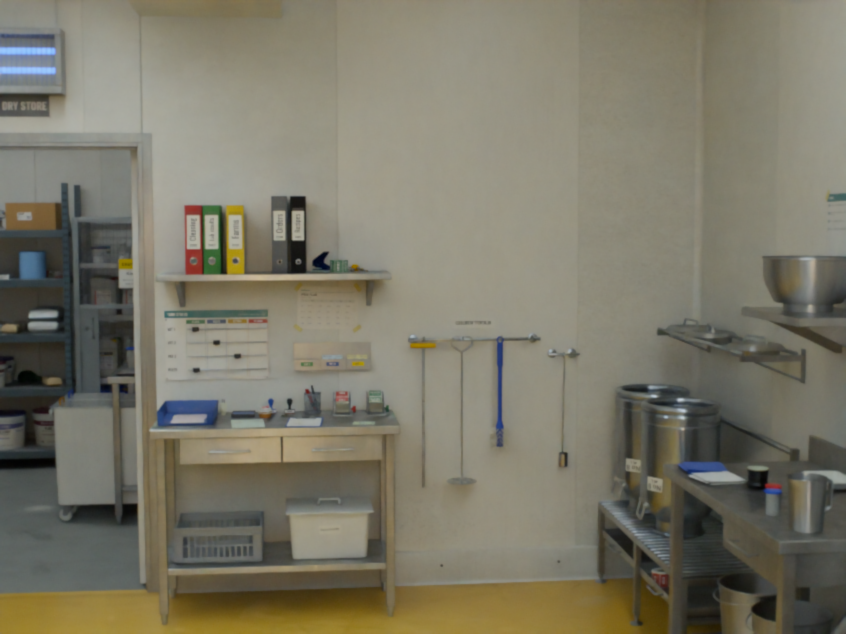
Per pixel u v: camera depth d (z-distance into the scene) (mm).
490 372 5915
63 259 8571
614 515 5658
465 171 5821
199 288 5729
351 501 5657
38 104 5576
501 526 5984
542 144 5851
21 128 5580
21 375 9003
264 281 5760
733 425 5333
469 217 5842
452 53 5769
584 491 6016
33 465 8830
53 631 5260
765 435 5162
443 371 5889
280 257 5493
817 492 3496
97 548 6598
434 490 5933
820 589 4622
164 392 5751
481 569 5973
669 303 5985
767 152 5108
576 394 5973
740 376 5450
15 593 5796
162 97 5639
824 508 3529
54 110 5590
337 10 5693
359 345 5831
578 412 5980
